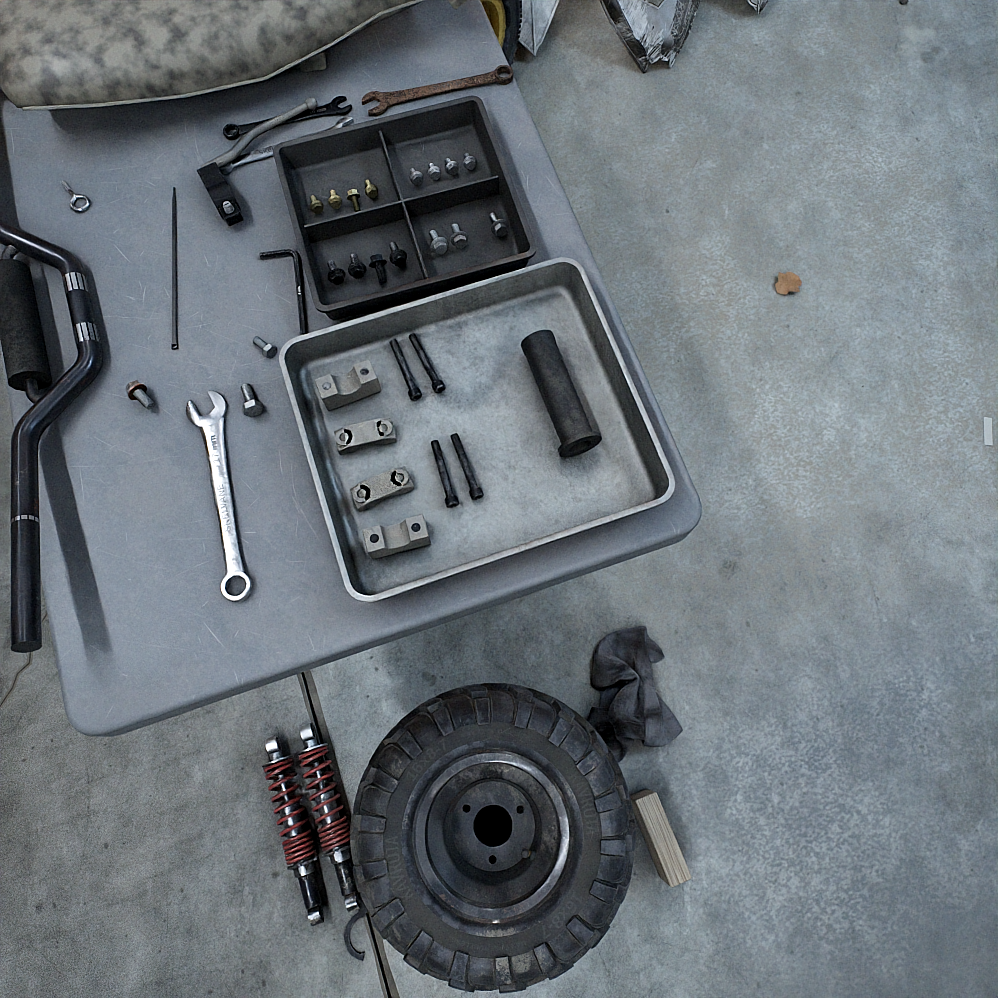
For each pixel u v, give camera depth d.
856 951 1.287
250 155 0.845
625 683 1.404
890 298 1.639
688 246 1.676
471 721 1.031
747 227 1.690
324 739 1.383
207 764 1.372
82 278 0.790
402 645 1.432
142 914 1.304
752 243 1.678
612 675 1.375
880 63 1.818
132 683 0.690
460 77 0.883
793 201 1.709
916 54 1.826
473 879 1.026
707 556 1.479
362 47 0.895
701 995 1.269
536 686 1.410
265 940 1.292
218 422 0.755
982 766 1.370
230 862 1.327
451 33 0.901
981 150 1.747
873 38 1.840
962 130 1.763
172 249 0.815
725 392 1.577
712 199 1.710
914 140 1.755
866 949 1.287
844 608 1.451
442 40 0.898
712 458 1.536
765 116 1.775
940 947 1.288
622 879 1.002
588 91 1.796
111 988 1.272
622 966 1.281
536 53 1.828
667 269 1.660
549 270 0.774
